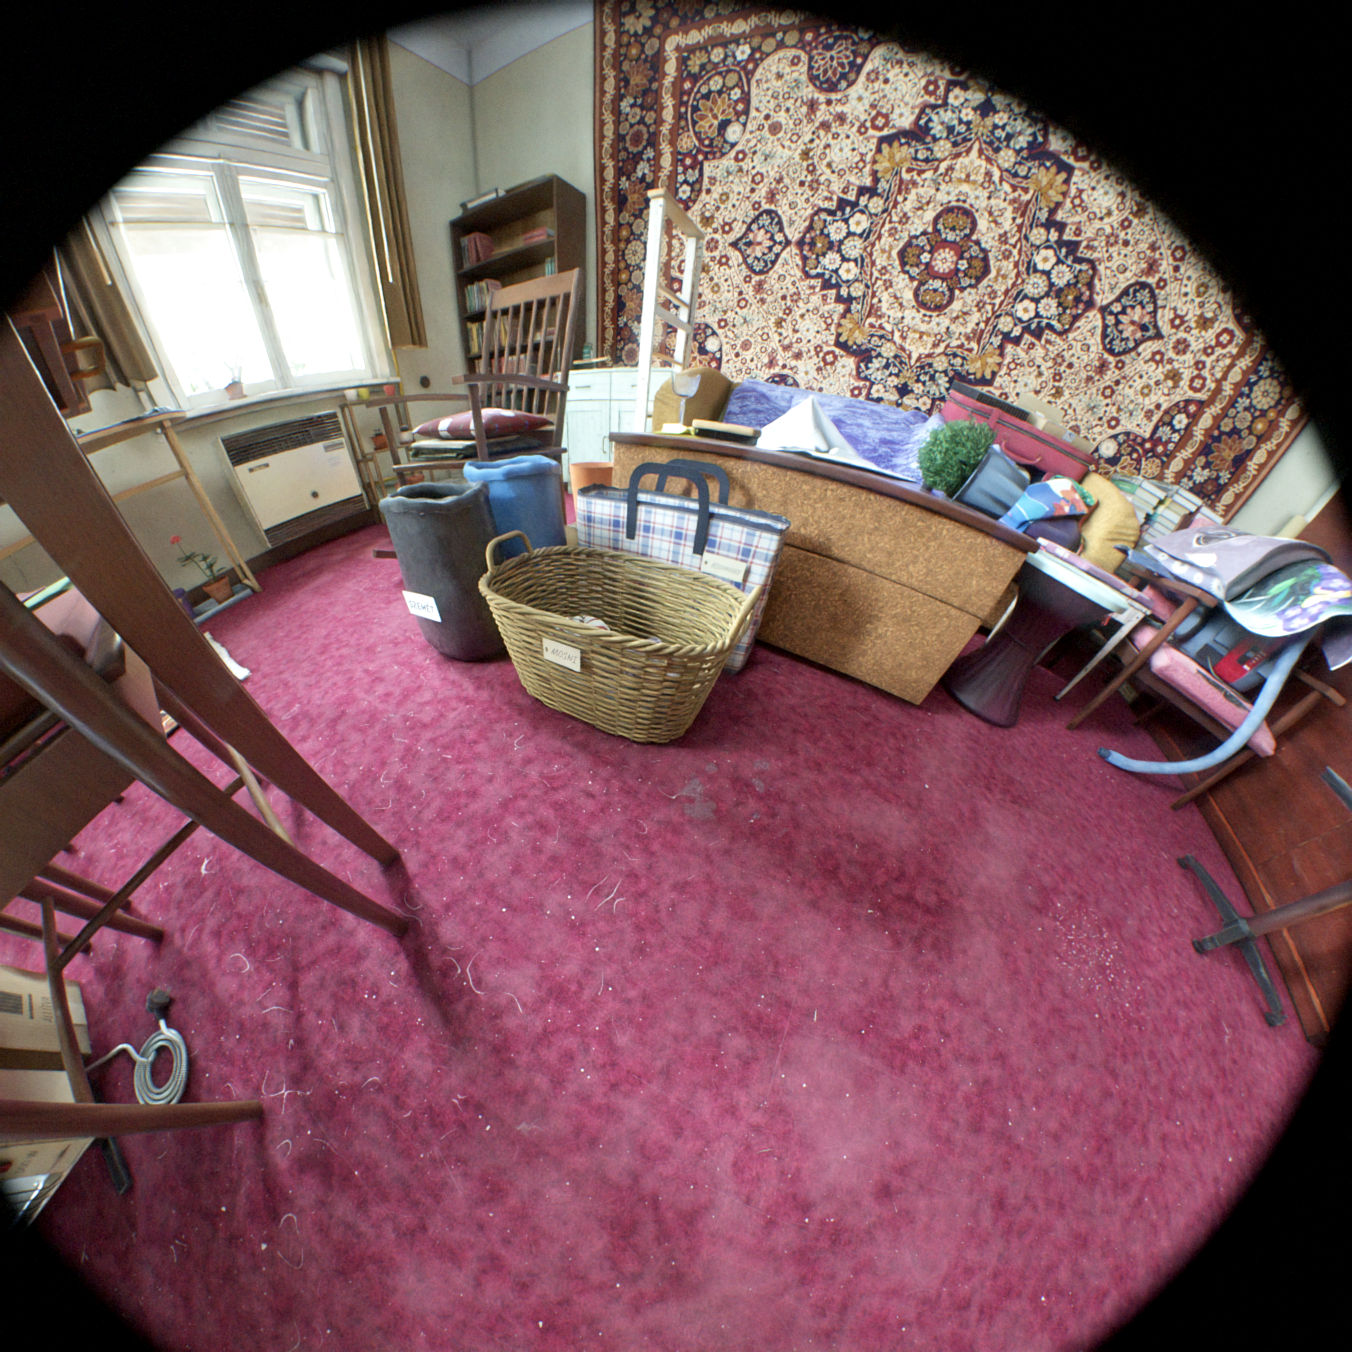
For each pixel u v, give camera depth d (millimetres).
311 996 348
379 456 1724
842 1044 347
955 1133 253
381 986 374
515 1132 285
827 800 598
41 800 88
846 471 516
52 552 80
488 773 611
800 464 549
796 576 727
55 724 98
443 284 1318
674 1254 205
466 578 643
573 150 766
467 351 1717
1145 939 361
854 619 718
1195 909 372
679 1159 273
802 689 807
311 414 1259
